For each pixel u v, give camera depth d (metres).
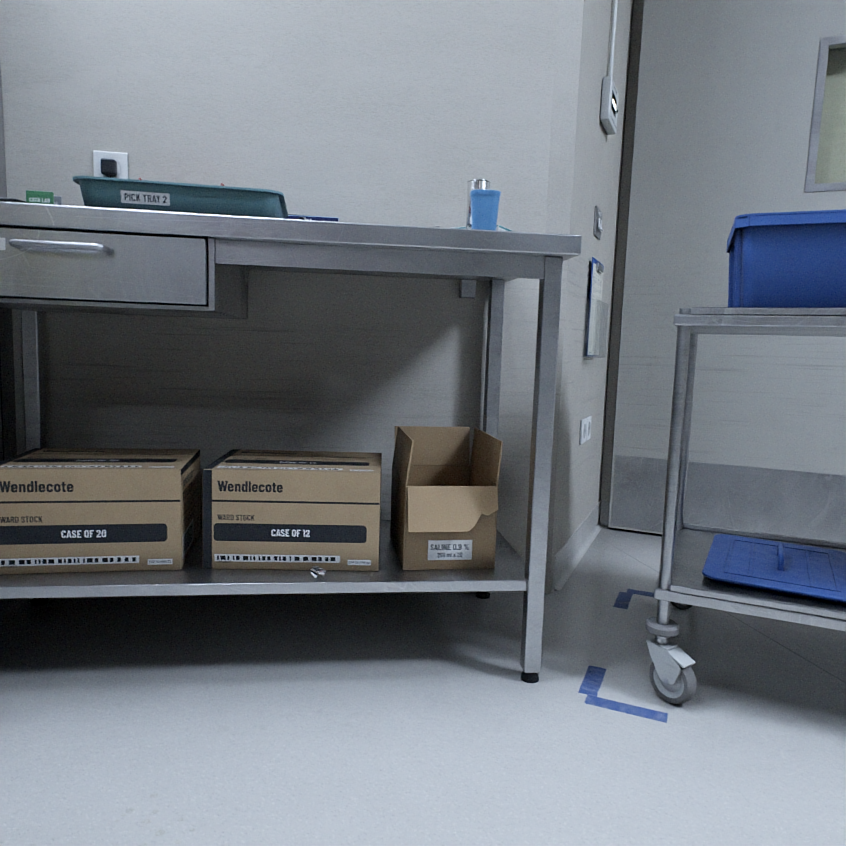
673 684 1.415
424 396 1.962
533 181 1.930
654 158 2.604
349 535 1.495
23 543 1.417
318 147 1.850
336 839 1.008
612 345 2.807
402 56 1.850
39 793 1.093
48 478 1.411
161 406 1.879
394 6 1.833
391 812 1.069
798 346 2.473
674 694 1.418
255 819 1.045
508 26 1.874
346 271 1.807
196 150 1.815
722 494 2.614
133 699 1.377
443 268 1.369
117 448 1.692
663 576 1.424
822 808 1.120
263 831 1.020
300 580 1.433
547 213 1.943
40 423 1.784
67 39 1.750
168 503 1.457
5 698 1.370
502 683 1.487
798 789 1.166
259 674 1.492
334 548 1.496
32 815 1.044
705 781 1.175
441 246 1.327
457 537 1.529
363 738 1.264
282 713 1.340
